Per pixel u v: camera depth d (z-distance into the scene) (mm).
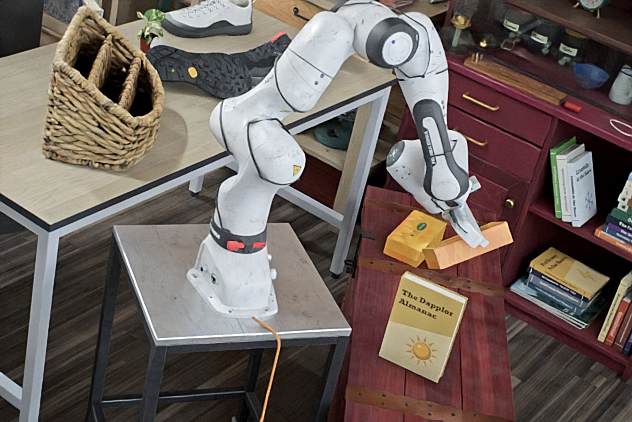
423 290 2641
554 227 4165
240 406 3094
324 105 3341
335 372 2572
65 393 3221
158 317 2417
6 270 3643
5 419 3090
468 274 3152
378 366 2730
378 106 3642
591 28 3623
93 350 3400
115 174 2789
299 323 2496
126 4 4531
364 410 2585
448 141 2541
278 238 2767
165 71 3180
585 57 3958
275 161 2326
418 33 2403
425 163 2649
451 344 2694
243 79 3220
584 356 3869
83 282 3669
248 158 2363
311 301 2574
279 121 2420
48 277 2654
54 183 2701
